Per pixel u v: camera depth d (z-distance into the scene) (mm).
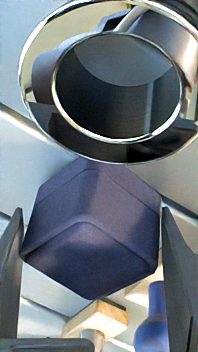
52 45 176
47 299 356
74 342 184
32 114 197
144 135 199
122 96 222
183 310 208
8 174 275
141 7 162
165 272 246
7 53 223
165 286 248
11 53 223
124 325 339
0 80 233
